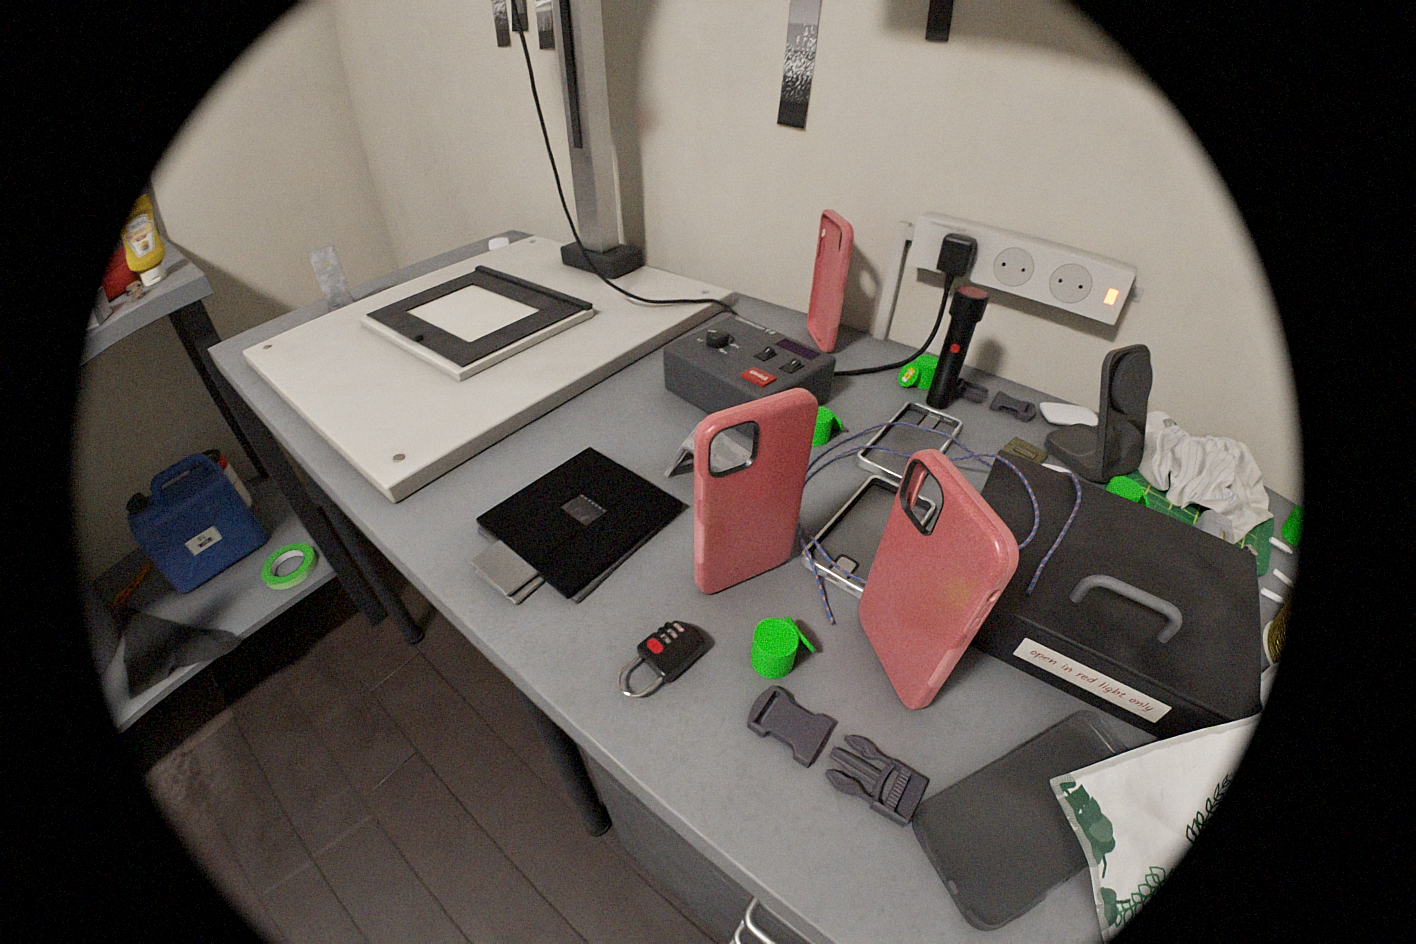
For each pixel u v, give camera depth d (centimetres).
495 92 91.4
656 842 64.2
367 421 54.4
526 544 42.8
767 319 75.1
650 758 31.6
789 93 61.1
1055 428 55.6
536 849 94.6
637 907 87.6
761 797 29.8
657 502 46.2
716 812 29.3
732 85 65.0
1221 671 28.4
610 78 75.4
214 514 109.0
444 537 45.1
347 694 117.1
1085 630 31.4
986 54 46.6
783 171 67.5
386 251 149.3
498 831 96.8
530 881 90.5
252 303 126.7
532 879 90.8
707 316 74.7
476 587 41.2
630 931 84.8
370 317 71.0
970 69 48.3
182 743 105.1
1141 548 36.2
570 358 63.1
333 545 113.3
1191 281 45.3
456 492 49.3
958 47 47.8
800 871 26.9
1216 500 42.7
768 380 52.0
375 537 46.5
